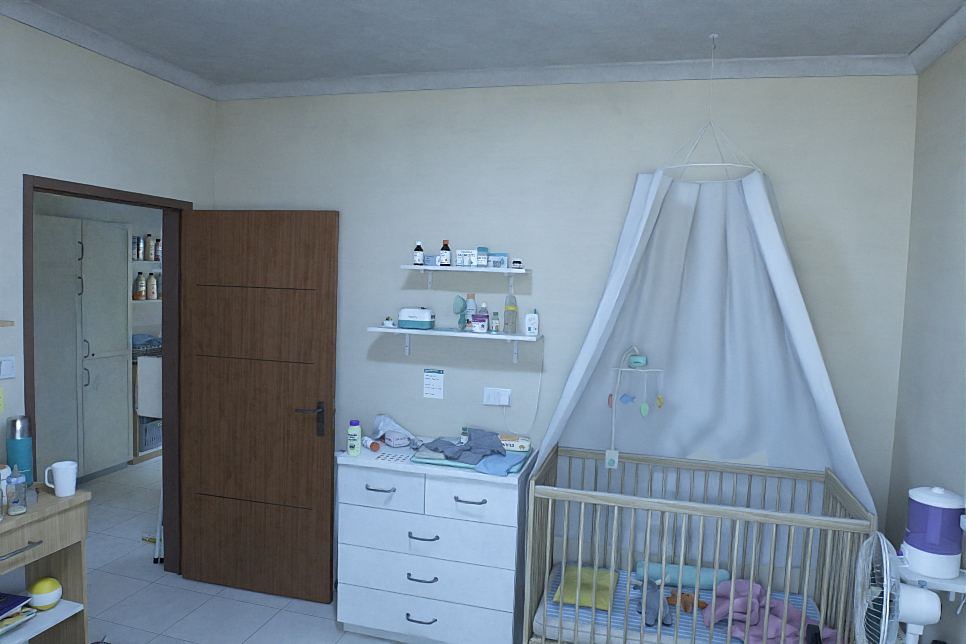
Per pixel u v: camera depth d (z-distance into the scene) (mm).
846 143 2740
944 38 2322
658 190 2599
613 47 2718
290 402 3239
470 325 3156
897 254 2711
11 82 2380
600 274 3045
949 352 2267
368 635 2999
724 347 2917
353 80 3265
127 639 2855
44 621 2296
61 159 2619
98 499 4572
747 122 2840
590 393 3087
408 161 3264
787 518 2260
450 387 3269
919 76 2635
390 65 3065
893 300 2725
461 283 3225
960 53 2259
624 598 2739
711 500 2950
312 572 3266
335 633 3003
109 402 5055
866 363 2766
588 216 3045
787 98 2792
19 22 2391
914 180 2660
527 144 3102
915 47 2519
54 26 2509
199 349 3343
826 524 2227
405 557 2858
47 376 4497
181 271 3343
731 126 2859
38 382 4429
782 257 2416
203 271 3313
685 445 2964
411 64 3041
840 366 2794
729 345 2882
